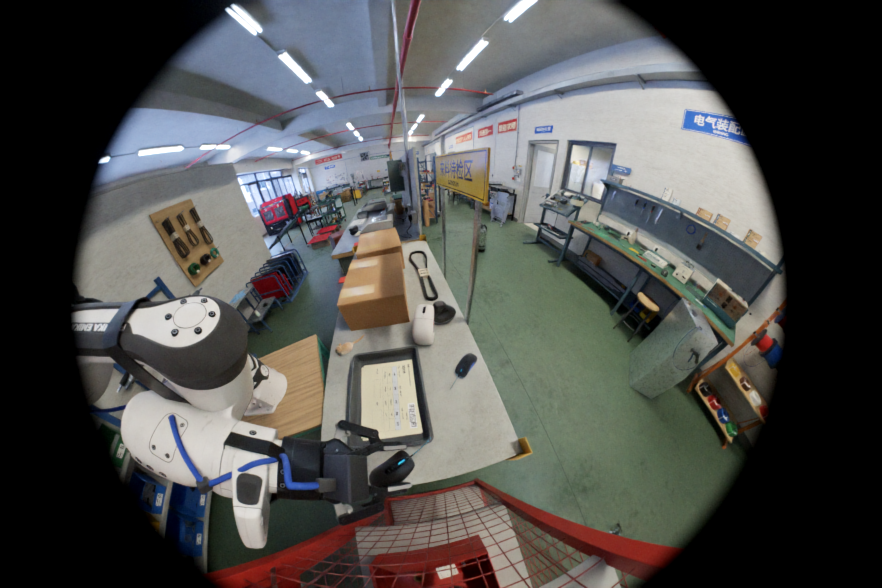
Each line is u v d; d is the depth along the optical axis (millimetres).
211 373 84
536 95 1866
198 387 76
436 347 545
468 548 234
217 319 100
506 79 2160
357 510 123
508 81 2231
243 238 1848
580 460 740
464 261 2717
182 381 62
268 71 917
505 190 4082
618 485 510
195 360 73
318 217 4488
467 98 3427
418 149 11424
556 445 866
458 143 5997
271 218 5248
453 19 717
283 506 571
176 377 58
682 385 787
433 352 532
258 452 95
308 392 480
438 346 547
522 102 2322
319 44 829
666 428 616
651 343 949
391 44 1173
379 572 189
